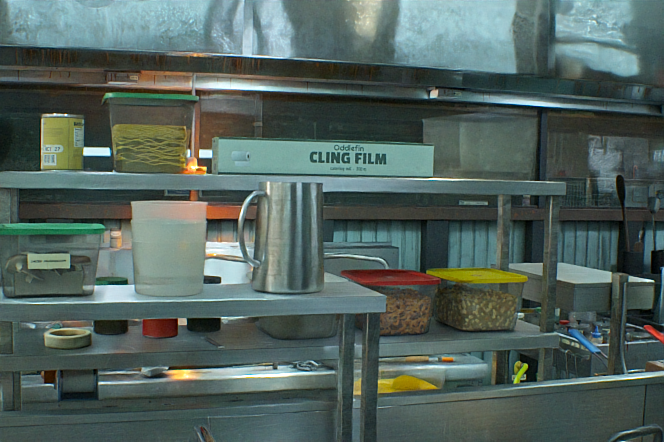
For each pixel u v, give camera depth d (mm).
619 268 5397
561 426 1838
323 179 1682
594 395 1859
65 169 1572
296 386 3444
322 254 1487
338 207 4712
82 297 1354
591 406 1859
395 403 1707
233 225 4653
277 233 1442
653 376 1902
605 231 5378
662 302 4819
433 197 7562
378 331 1480
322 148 1732
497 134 7710
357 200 7348
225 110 6943
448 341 1792
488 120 7672
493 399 1780
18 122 6453
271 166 1702
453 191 1770
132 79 4128
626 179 7901
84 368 1568
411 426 1726
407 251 4967
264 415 1629
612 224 5391
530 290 2119
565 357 3898
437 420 1743
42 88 10974
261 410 1623
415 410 1726
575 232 5318
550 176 7912
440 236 4925
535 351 4259
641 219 5337
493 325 1899
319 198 1475
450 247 5049
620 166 8147
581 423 1854
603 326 4344
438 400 1736
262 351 1671
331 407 1666
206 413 1590
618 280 1934
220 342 1718
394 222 4929
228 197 7005
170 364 1617
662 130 8273
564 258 5298
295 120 7128
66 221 4286
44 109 6506
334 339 1778
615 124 8095
